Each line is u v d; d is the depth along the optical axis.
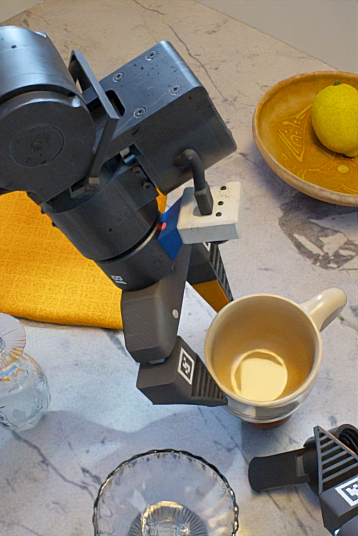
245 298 0.495
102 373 0.660
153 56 0.350
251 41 1.018
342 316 0.700
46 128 0.295
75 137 0.306
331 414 0.630
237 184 0.387
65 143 0.307
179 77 0.335
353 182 0.803
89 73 0.336
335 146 0.806
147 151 0.350
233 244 0.762
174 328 0.406
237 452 0.607
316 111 0.802
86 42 1.018
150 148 0.349
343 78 0.856
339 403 0.637
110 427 0.624
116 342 0.682
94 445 0.612
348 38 0.920
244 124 0.892
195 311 0.706
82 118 0.299
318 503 0.574
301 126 0.853
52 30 1.042
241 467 0.598
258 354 0.571
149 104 0.334
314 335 0.482
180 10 1.076
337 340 0.682
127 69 0.353
